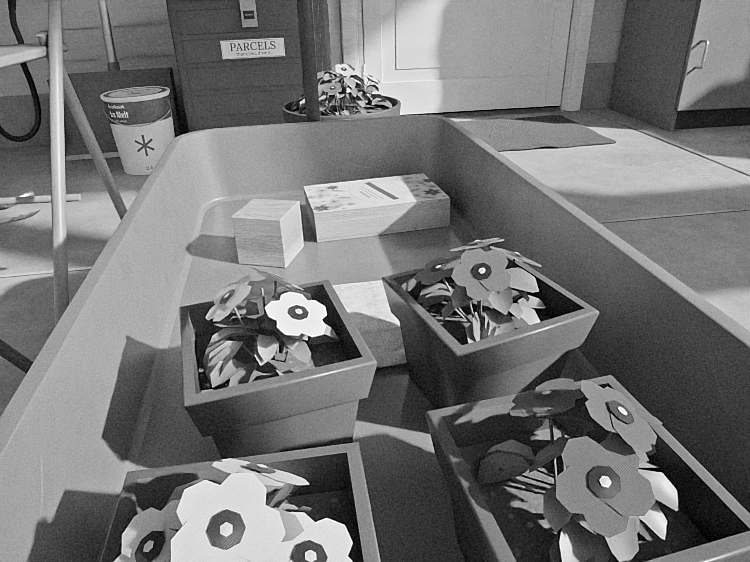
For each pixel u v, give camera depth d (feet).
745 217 4.364
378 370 1.496
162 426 1.326
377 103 3.833
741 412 0.990
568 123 7.243
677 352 1.151
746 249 3.852
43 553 0.843
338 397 1.074
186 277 2.014
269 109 6.062
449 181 2.605
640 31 7.224
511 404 0.934
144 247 1.662
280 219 1.965
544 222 1.711
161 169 2.064
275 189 2.773
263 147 2.688
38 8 6.546
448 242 2.217
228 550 0.594
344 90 3.999
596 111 8.018
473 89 7.794
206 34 5.625
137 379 1.388
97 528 1.027
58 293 2.903
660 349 1.202
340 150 2.755
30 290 3.631
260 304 1.292
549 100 8.034
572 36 7.641
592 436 0.789
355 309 1.773
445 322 1.283
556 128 7.071
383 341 1.603
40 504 0.864
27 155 6.797
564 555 0.709
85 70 6.945
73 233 4.486
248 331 1.145
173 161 2.266
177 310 1.807
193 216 2.437
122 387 1.284
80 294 1.219
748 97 6.758
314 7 5.651
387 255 2.127
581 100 8.099
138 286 1.538
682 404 1.137
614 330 1.365
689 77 6.519
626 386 1.319
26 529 0.814
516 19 7.450
